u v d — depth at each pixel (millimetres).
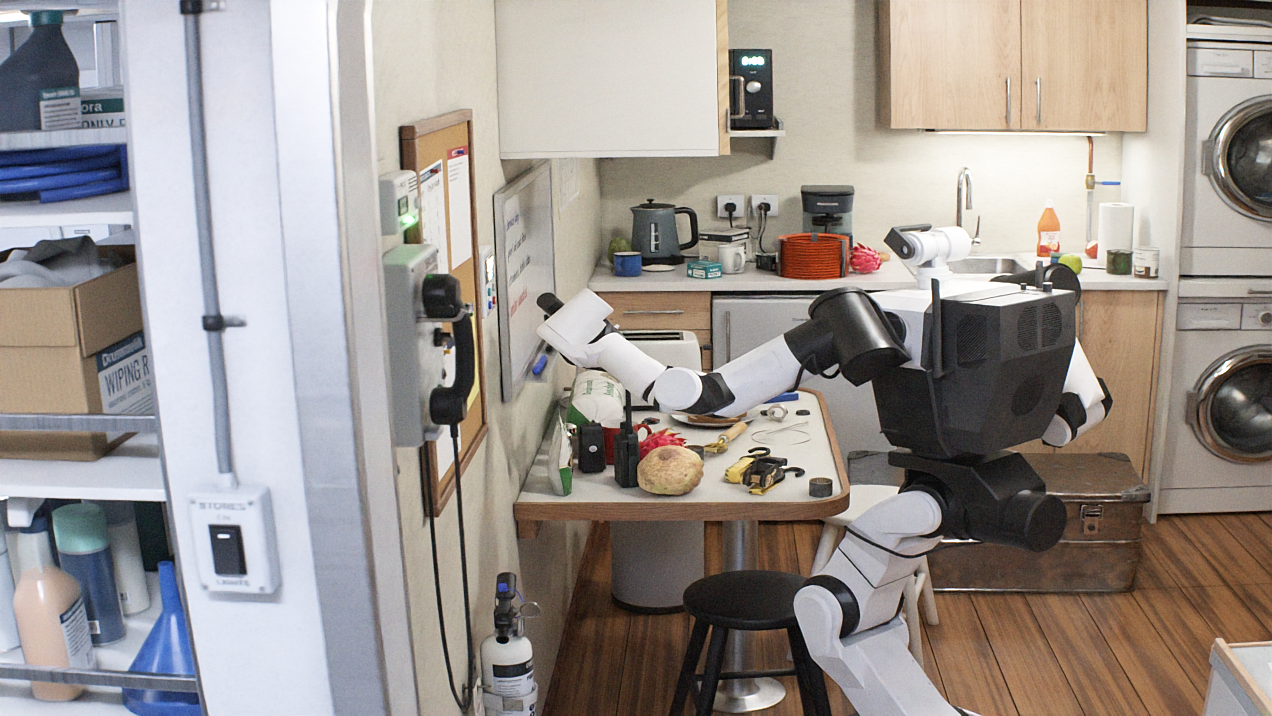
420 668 1867
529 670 2244
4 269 1502
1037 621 3720
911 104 4448
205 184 1190
